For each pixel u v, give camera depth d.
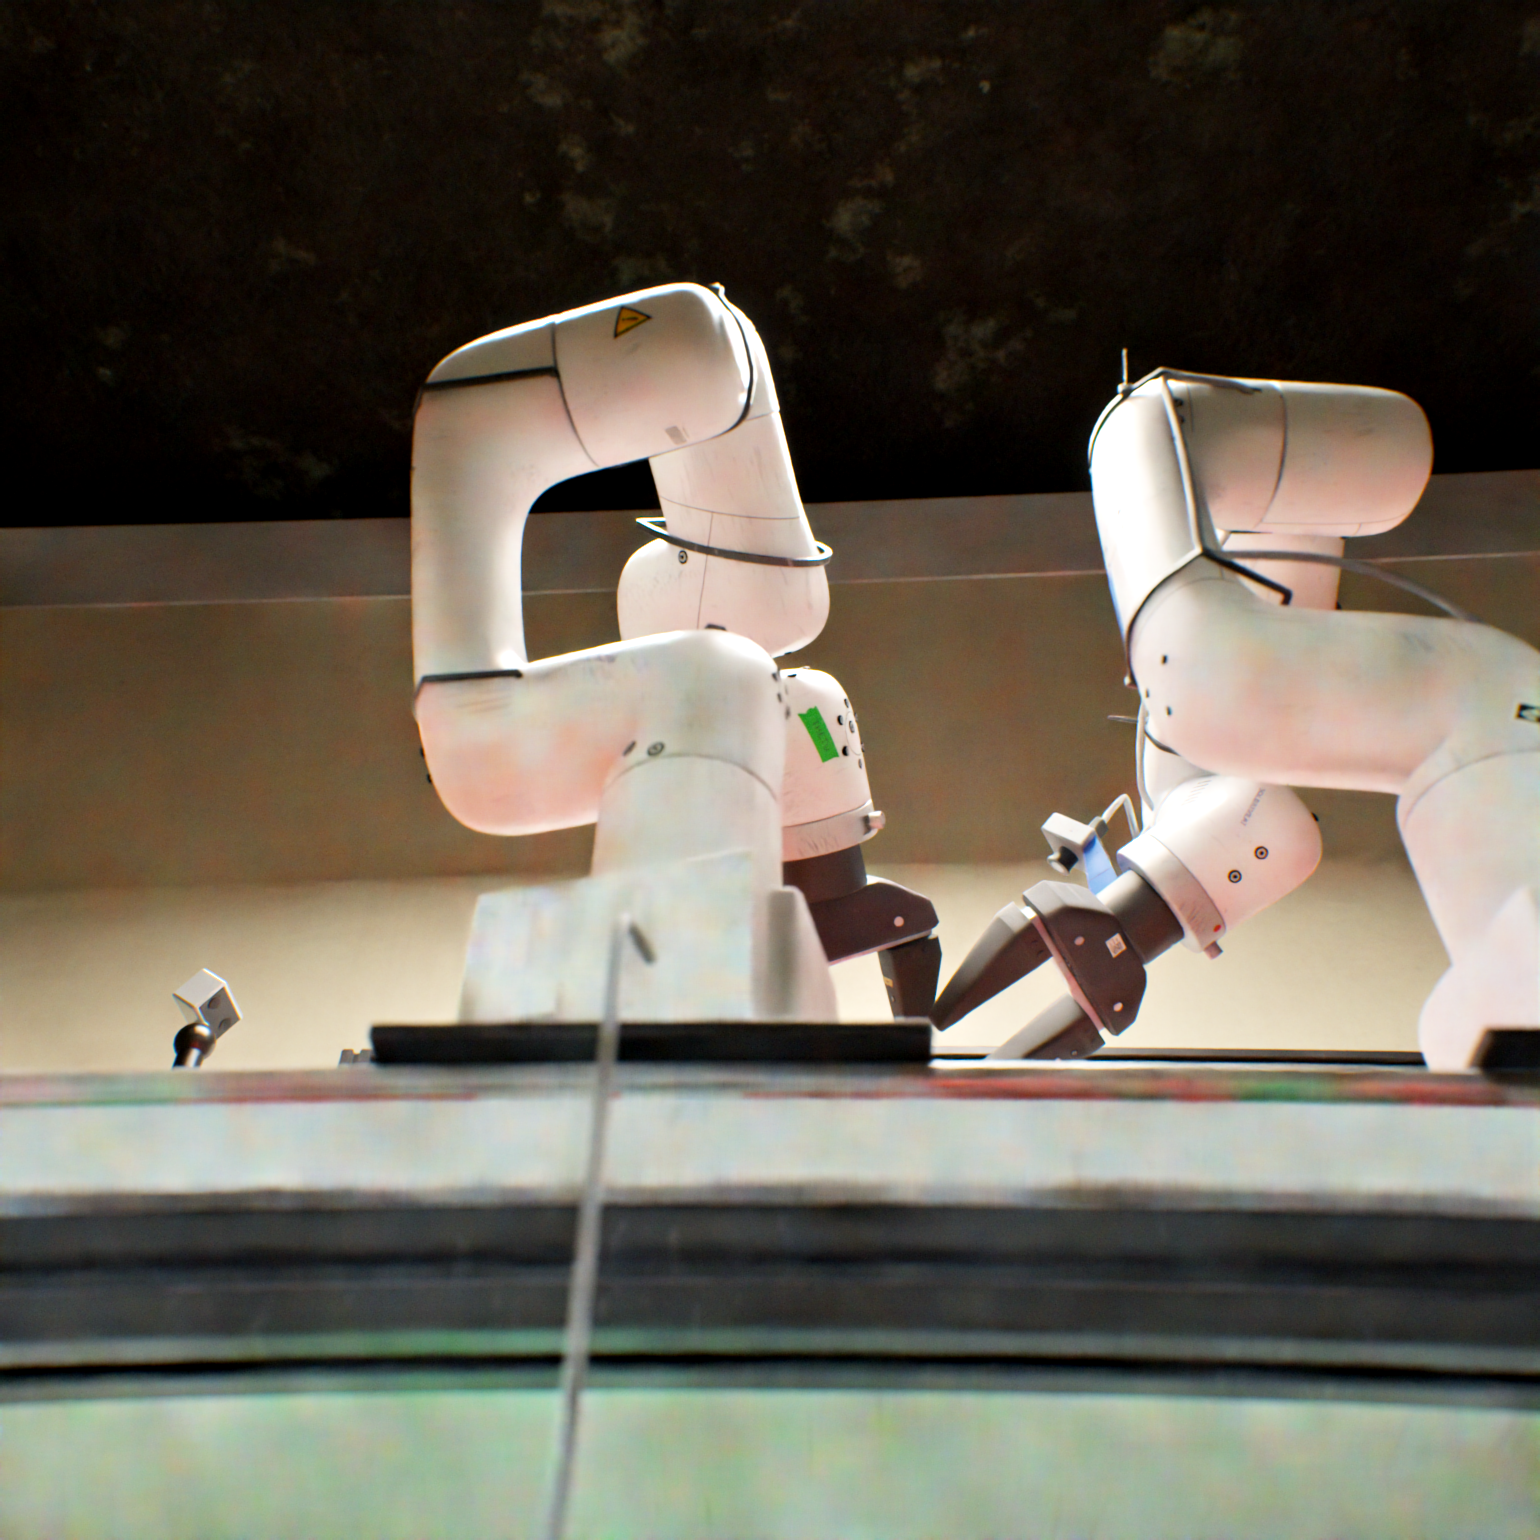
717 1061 0.506
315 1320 0.445
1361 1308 0.442
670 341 0.784
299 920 1.955
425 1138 0.474
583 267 2.633
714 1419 0.564
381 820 2.074
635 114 2.463
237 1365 0.462
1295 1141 0.468
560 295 2.667
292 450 2.884
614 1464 0.590
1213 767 0.716
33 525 3.009
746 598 0.896
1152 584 0.741
